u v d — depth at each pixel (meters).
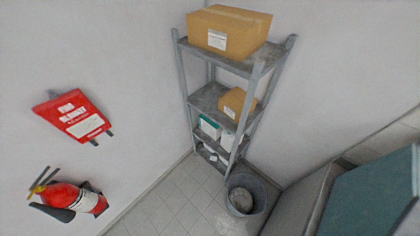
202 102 1.105
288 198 1.248
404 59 0.516
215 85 1.238
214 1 0.868
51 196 0.692
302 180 1.215
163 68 0.925
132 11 0.644
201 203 1.558
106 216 1.294
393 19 0.483
